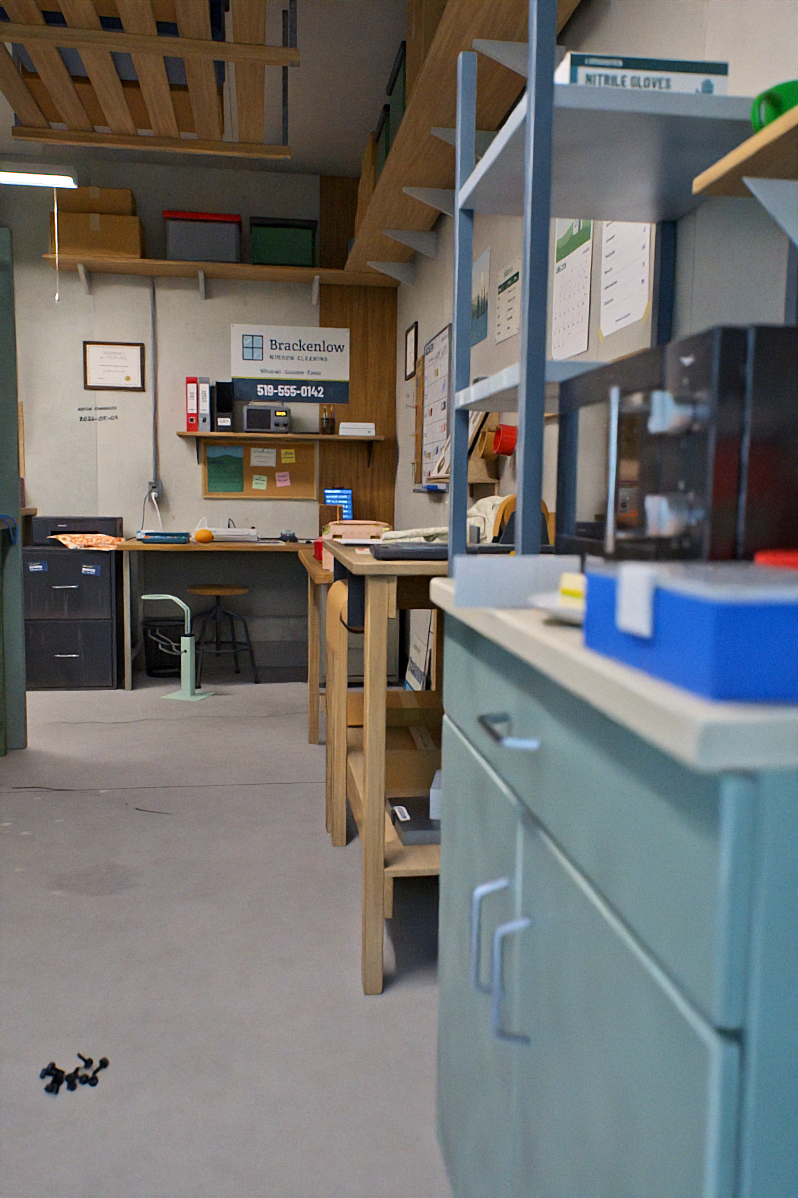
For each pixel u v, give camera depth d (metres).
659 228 1.849
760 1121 0.555
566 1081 0.811
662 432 0.979
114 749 3.817
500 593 0.991
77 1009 1.918
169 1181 1.449
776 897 0.541
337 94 4.318
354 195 5.452
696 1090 0.571
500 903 1.029
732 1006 0.546
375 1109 1.621
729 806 0.534
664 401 0.918
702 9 1.753
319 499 5.604
